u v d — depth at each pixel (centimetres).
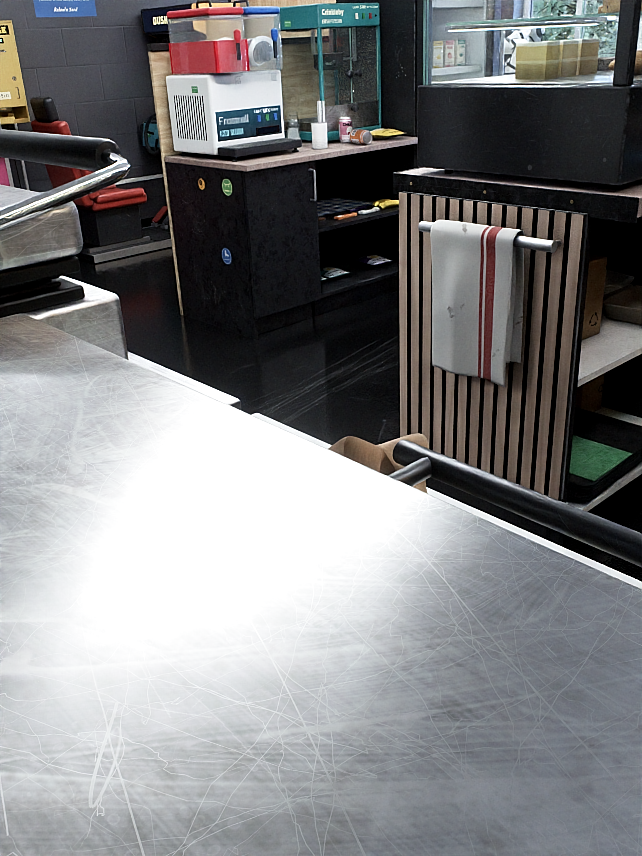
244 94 355.9
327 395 309.5
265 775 20.3
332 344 361.3
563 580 27.0
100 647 25.0
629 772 19.9
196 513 31.9
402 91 404.5
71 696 23.1
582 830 18.5
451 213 191.3
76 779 20.5
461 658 23.8
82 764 20.9
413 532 30.0
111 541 30.4
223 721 22.0
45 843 18.9
